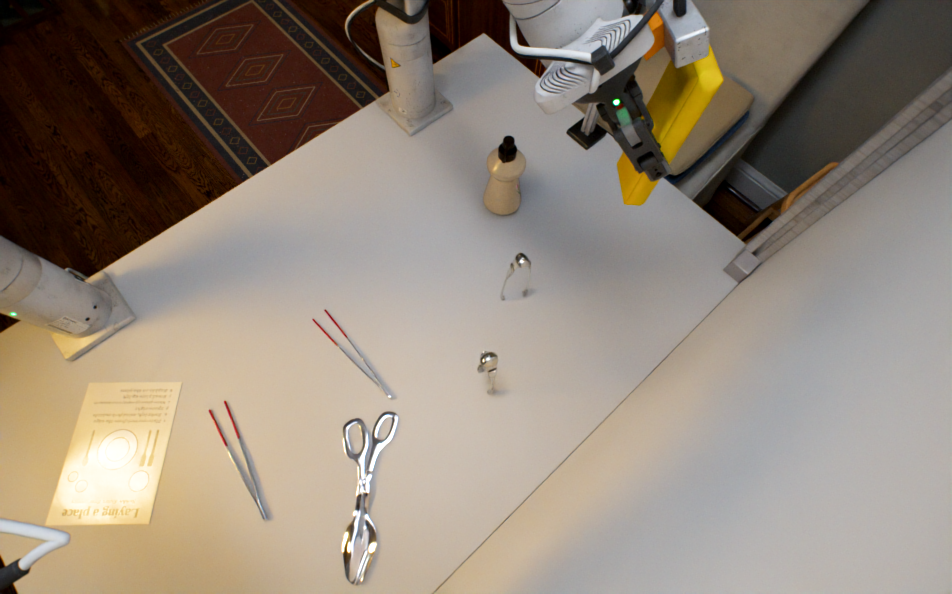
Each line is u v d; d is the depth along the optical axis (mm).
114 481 698
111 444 718
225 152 1916
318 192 902
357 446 725
